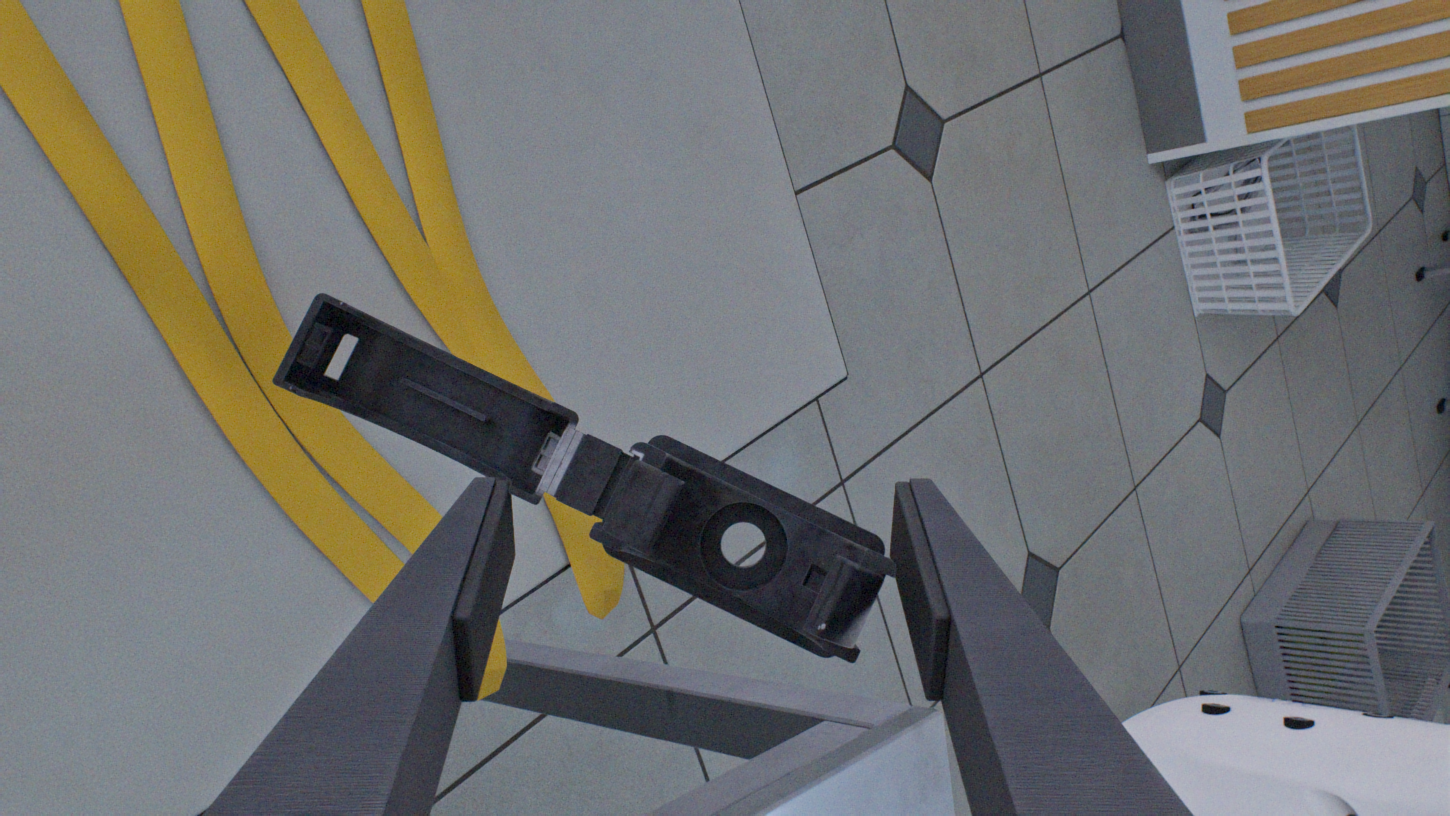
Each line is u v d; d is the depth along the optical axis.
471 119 0.277
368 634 0.135
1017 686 0.128
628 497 0.147
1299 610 2.647
